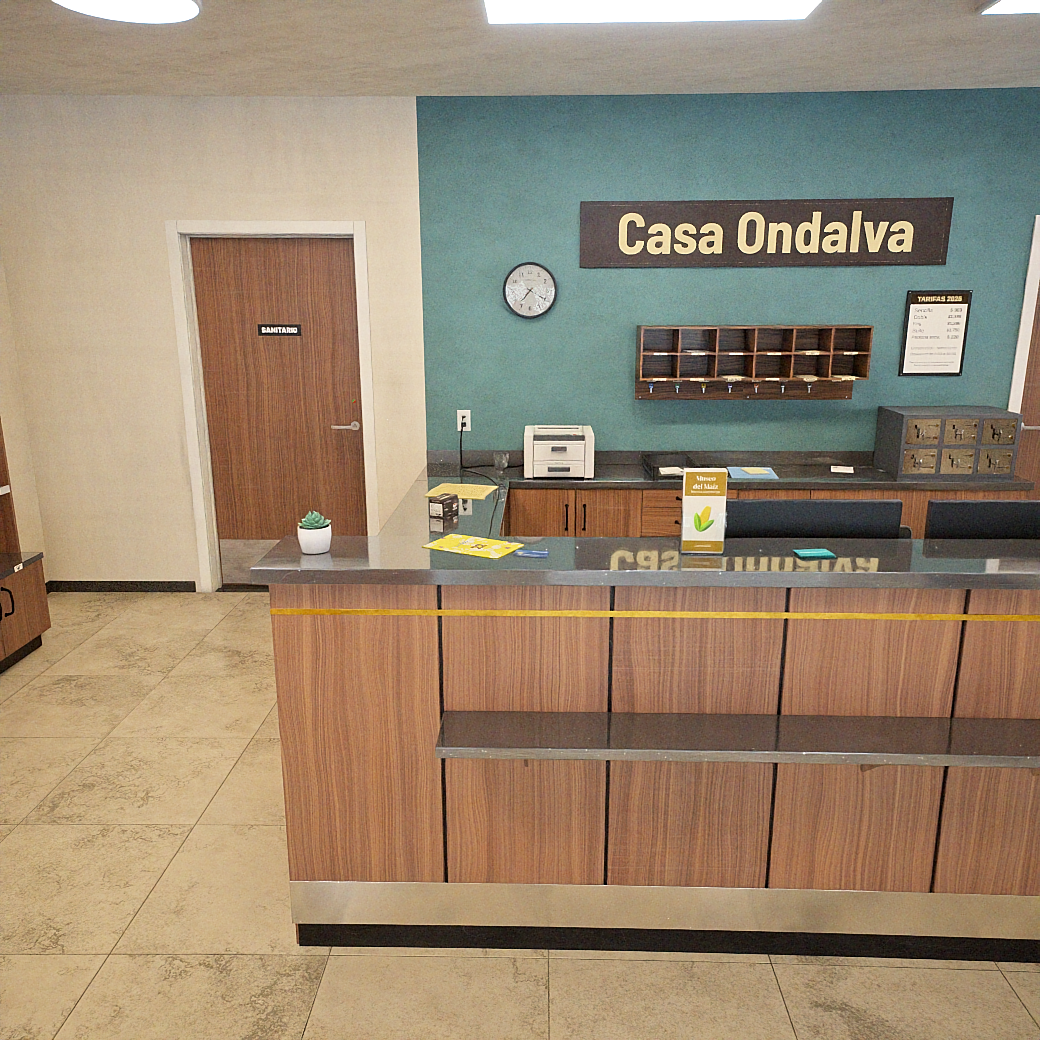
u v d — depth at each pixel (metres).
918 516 4.656
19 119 4.750
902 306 4.869
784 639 2.193
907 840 2.308
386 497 5.207
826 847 2.319
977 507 2.424
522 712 2.236
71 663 4.355
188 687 4.082
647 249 4.808
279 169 4.775
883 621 2.162
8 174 4.819
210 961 2.421
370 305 4.937
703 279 4.859
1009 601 2.142
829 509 2.436
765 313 4.895
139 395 5.095
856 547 2.283
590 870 2.354
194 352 5.070
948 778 2.261
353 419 5.211
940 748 2.066
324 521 2.242
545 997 2.291
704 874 2.348
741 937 2.427
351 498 5.330
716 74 4.231
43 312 4.994
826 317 4.892
